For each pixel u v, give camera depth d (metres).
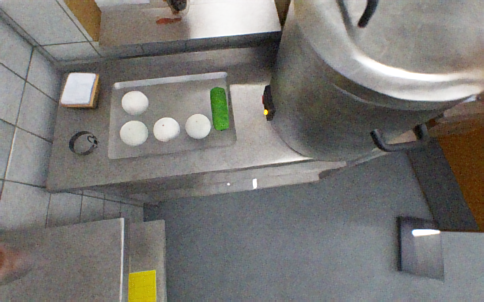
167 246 1.414
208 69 0.787
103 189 0.841
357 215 1.495
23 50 0.646
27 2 0.562
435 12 0.359
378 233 1.458
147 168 0.663
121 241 0.504
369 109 0.384
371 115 0.396
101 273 0.482
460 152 1.270
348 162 1.023
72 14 0.606
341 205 1.515
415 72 0.326
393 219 1.489
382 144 0.423
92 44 0.706
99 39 0.693
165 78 0.750
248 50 0.784
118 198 1.095
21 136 0.607
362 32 0.347
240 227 1.458
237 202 1.512
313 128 0.521
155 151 0.679
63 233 0.507
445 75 0.325
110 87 0.756
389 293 1.344
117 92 0.746
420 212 1.507
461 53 0.336
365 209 1.509
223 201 1.513
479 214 1.211
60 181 0.646
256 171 1.023
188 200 1.511
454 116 0.743
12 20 0.601
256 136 0.703
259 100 0.747
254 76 0.780
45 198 0.661
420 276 1.378
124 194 0.981
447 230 1.403
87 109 0.726
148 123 0.710
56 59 0.743
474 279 1.376
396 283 1.363
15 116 0.596
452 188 1.339
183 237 1.433
